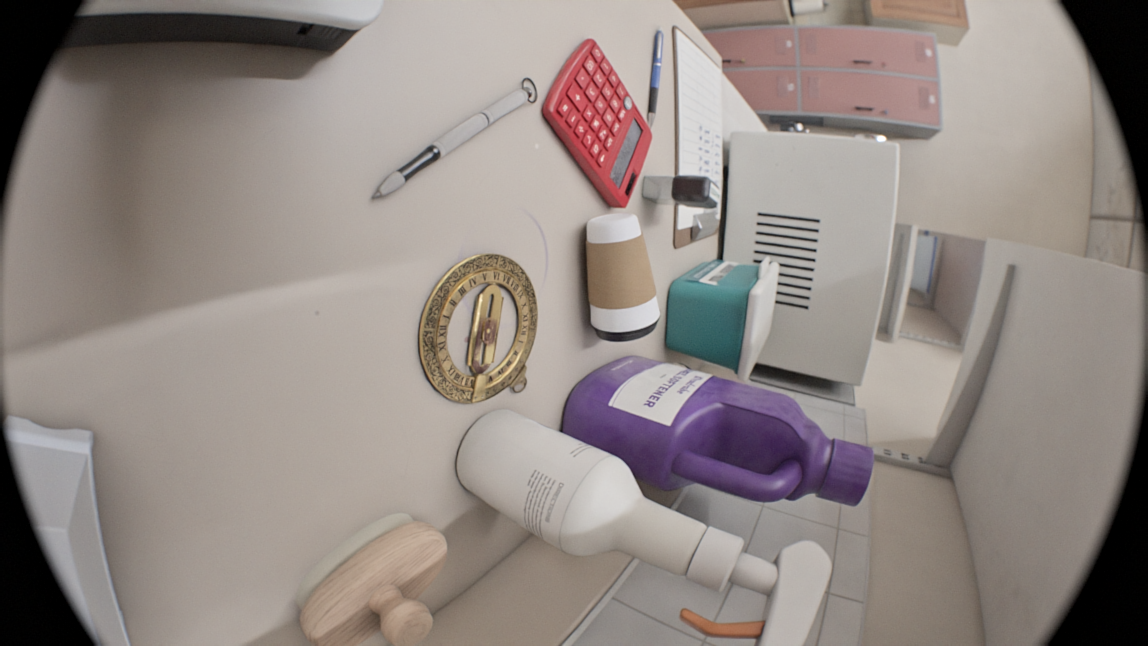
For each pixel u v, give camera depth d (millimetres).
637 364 409
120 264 83
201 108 97
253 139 120
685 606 277
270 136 126
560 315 329
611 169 328
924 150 1576
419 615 159
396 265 197
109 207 74
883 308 982
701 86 501
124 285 85
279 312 148
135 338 91
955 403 364
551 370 334
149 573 85
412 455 226
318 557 172
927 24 1152
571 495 205
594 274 323
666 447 295
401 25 160
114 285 81
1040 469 166
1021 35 859
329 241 163
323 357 170
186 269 108
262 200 131
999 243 327
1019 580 133
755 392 346
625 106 324
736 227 683
